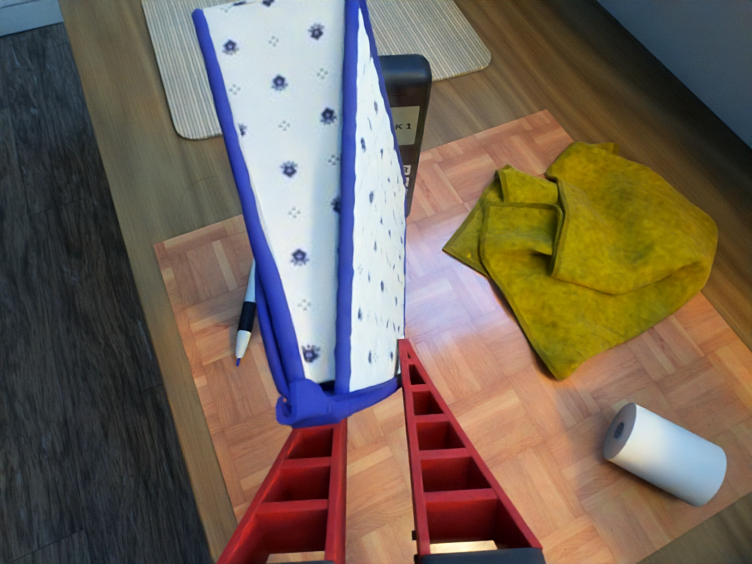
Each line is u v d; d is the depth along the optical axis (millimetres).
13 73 1548
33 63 1572
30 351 1136
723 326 401
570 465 347
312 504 142
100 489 1007
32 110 1479
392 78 299
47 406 1080
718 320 403
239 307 394
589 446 353
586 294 390
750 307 411
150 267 409
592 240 405
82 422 1067
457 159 473
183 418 354
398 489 336
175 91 499
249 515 140
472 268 417
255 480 335
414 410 184
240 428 351
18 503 990
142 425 1068
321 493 161
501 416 361
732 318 406
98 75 511
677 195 439
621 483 342
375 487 336
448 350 383
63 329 1163
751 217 455
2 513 981
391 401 363
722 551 326
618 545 324
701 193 466
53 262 1244
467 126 495
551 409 365
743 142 498
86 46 530
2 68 1557
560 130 496
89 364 1126
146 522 982
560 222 404
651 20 546
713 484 307
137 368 1126
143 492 1007
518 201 436
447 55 538
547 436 355
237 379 367
